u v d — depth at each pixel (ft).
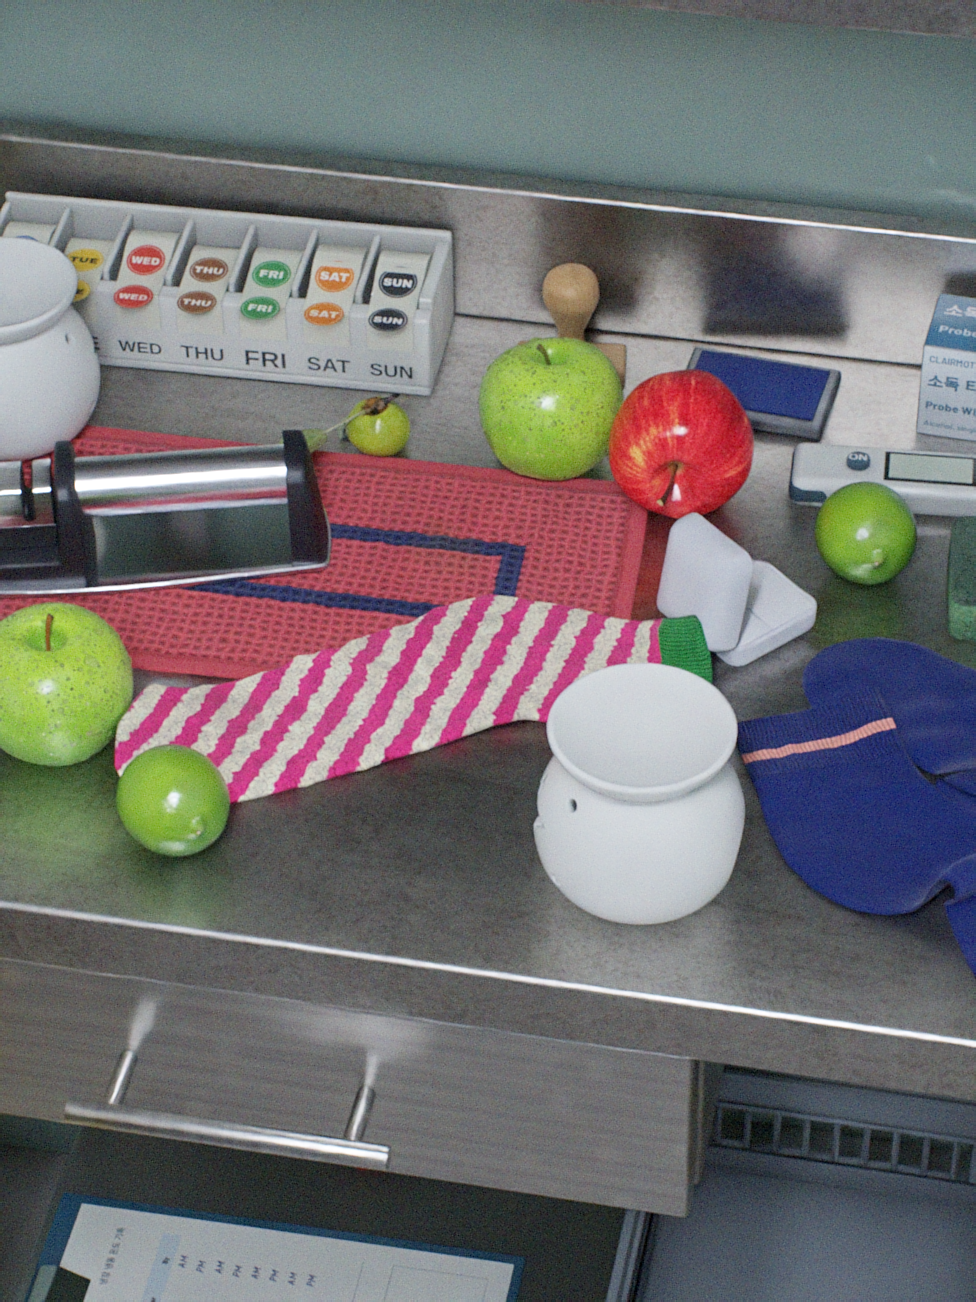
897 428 6.097
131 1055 5.420
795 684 5.584
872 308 6.168
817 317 6.206
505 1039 5.223
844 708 5.504
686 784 4.957
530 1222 7.439
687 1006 5.061
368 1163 5.261
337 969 5.165
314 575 5.791
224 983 5.240
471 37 6.054
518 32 6.028
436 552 5.834
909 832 5.307
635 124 6.105
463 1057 5.271
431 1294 7.277
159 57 6.220
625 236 6.174
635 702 5.128
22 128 6.332
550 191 6.157
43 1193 8.355
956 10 4.919
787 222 6.084
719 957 5.124
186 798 5.186
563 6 5.973
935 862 5.259
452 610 5.680
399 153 6.252
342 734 5.466
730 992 5.070
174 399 6.186
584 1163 5.381
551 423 5.839
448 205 6.209
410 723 5.484
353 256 6.168
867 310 6.173
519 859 5.286
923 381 6.008
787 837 5.299
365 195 6.233
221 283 6.159
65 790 5.415
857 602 5.738
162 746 5.263
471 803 5.381
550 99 6.107
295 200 6.273
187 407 6.168
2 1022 5.444
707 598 5.484
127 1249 7.379
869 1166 7.421
